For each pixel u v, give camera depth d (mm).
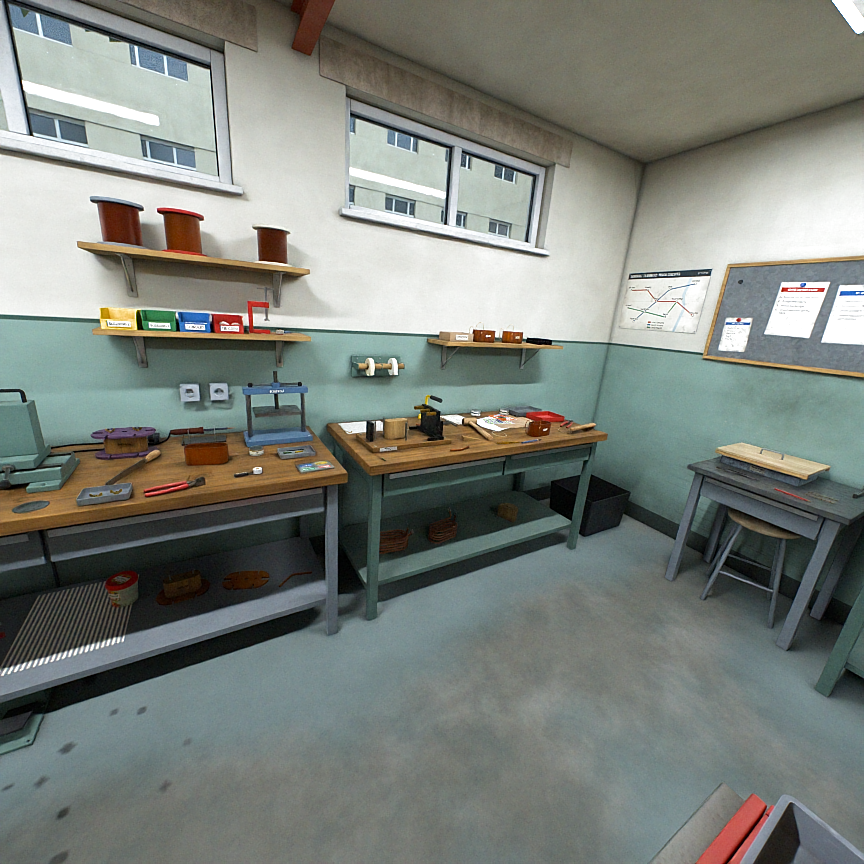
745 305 2393
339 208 1921
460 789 1265
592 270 2906
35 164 1385
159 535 1333
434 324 2369
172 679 1558
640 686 1680
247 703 1486
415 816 1189
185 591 1755
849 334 2017
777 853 426
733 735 1502
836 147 2011
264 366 1955
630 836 1180
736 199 2399
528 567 2440
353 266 2033
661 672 1757
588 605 2146
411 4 1548
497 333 2629
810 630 2083
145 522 1300
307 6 1412
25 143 1334
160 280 1653
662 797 1285
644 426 3031
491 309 2549
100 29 1445
